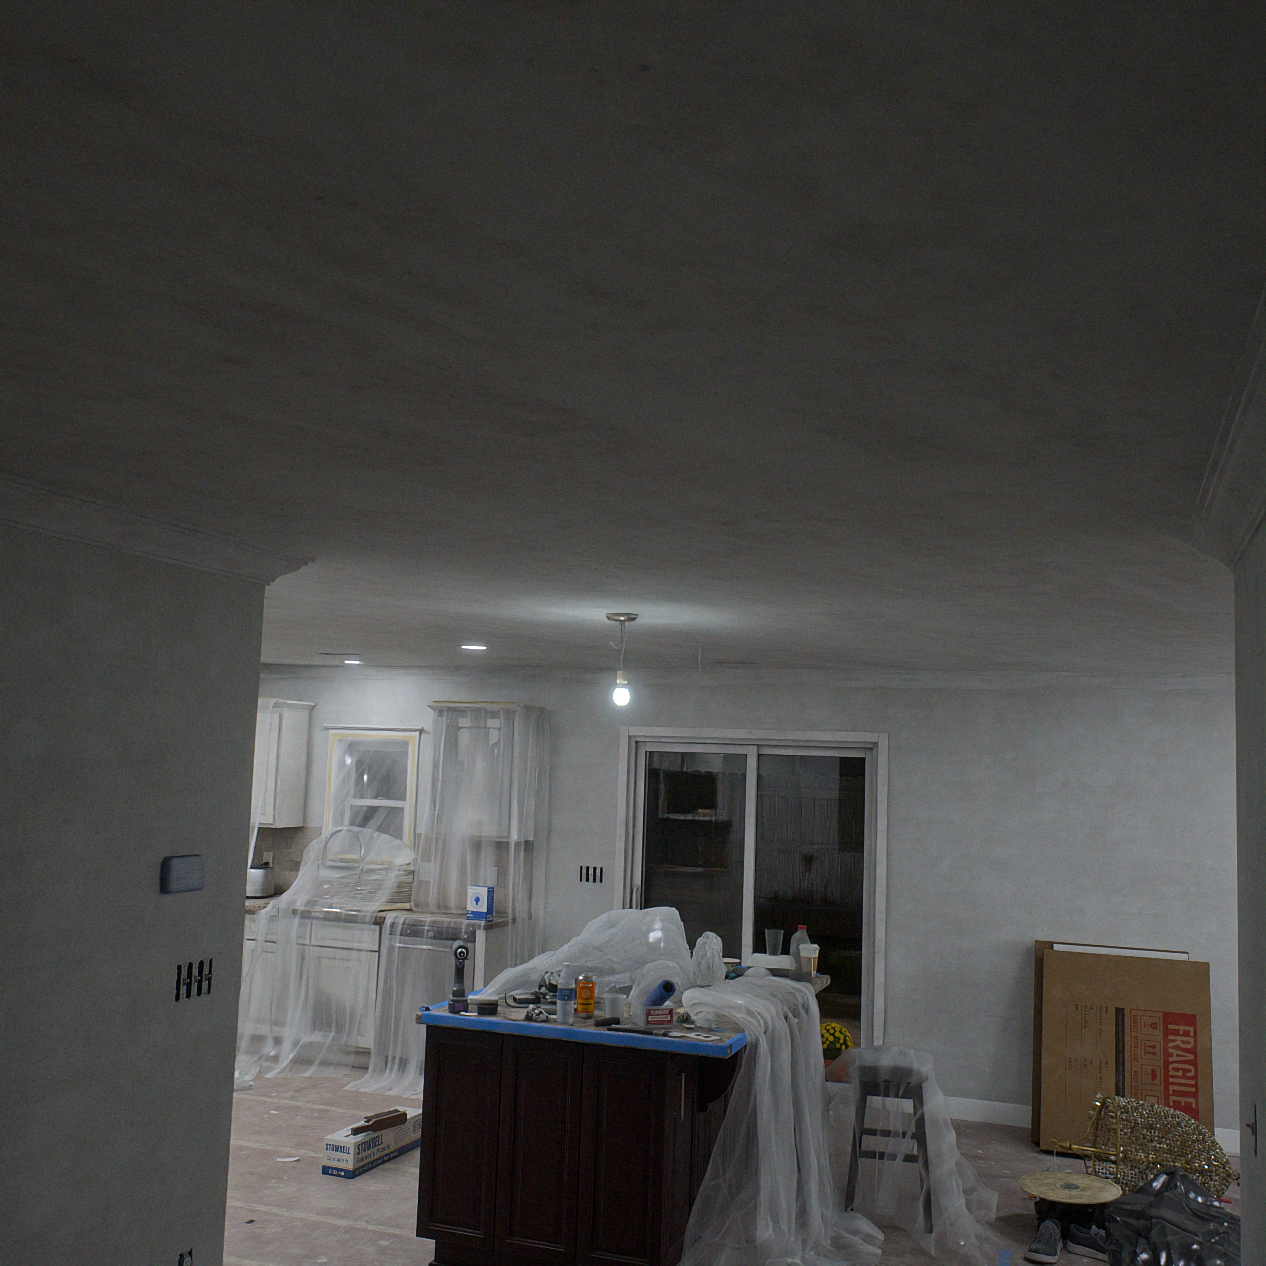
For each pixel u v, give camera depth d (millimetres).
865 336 1758
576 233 1449
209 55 1103
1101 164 1242
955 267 1508
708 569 3899
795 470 2563
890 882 7490
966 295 1594
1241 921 2849
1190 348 1760
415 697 8642
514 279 1595
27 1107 3044
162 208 1421
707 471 2599
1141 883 7047
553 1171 4714
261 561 3781
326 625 6044
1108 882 7102
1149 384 1926
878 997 7430
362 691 8781
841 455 2428
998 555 3469
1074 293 1575
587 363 1921
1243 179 1263
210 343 1889
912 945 7413
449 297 1665
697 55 1077
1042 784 7268
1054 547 3318
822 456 2441
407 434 2385
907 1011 7385
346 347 1886
